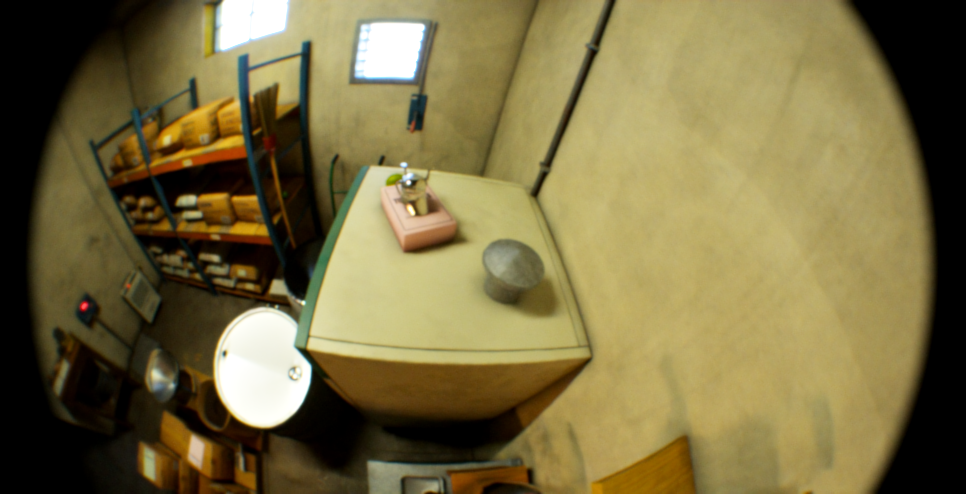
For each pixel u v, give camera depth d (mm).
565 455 565
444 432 1588
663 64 311
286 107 1103
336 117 1359
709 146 264
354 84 1213
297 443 1170
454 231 673
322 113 1306
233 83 827
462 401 761
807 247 109
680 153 332
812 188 90
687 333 315
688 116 294
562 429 615
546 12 807
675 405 299
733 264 239
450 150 1709
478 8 935
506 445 975
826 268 78
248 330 894
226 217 1083
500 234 759
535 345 545
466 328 536
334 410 1183
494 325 557
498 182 962
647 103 390
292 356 918
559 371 603
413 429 1547
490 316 570
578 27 584
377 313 506
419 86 1318
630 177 476
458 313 556
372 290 538
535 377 614
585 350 562
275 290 1696
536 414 778
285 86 1052
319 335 435
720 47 161
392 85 1280
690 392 278
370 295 529
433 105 1436
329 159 1590
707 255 291
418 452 1438
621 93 465
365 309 504
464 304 574
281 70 947
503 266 527
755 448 117
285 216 1252
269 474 888
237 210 1112
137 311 699
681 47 246
